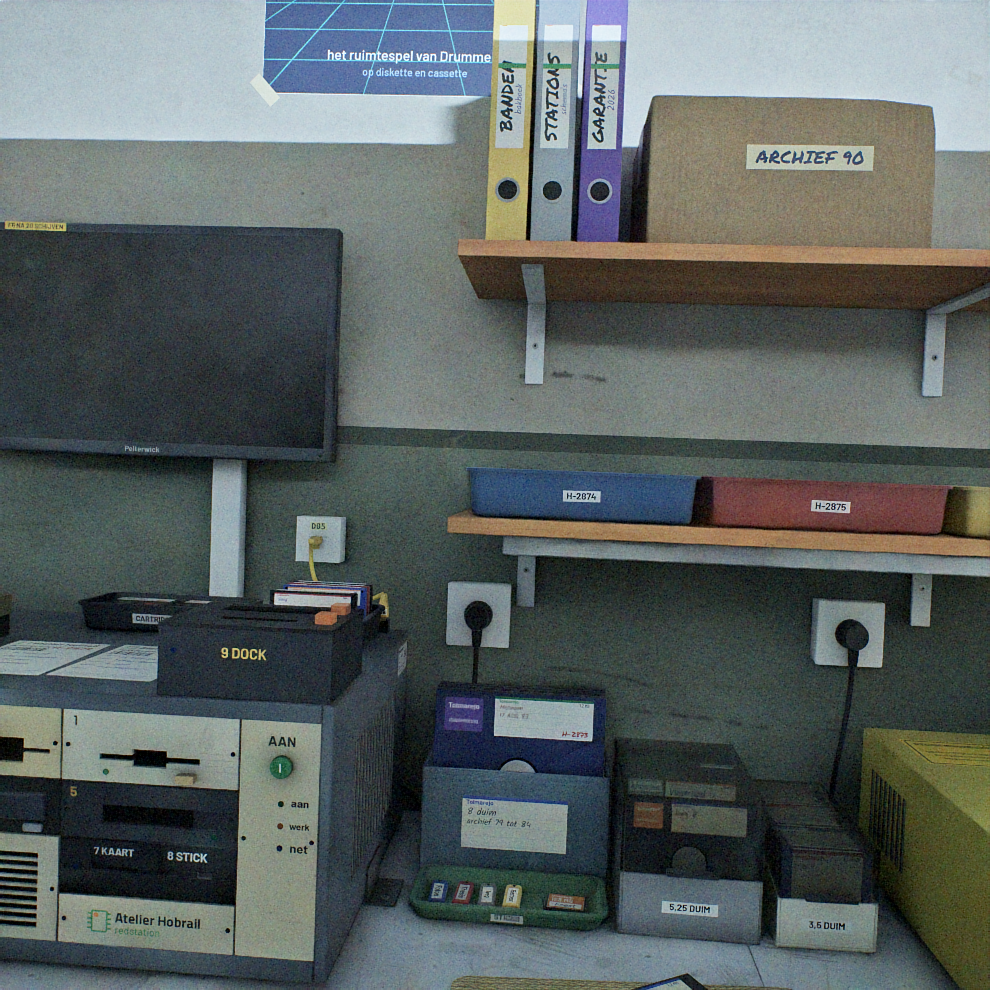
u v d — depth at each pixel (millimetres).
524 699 1054
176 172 1222
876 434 1165
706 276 1007
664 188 946
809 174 937
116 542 1243
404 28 1193
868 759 1081
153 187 1225
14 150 1238
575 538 953
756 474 1177
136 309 1139
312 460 1129
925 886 905
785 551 952
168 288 1135
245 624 797
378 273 1206
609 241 948
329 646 785
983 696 1164
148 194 1226
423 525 1211
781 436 1174
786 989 816
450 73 1190
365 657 987
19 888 808
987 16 1140
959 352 1154
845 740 1179
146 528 1240
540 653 1205
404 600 1216
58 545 1249
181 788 795
